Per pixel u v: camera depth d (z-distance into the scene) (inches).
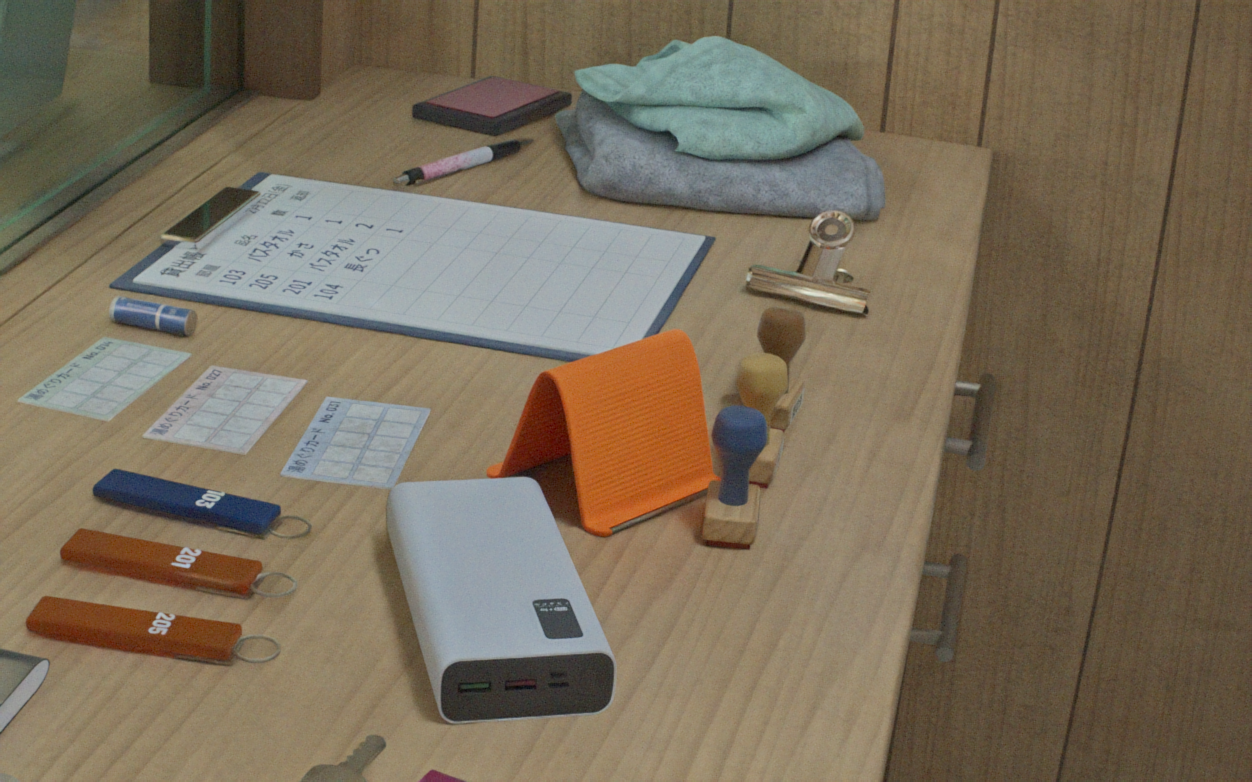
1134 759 67.70
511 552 33.01
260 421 39.32
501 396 41.35
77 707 29.85
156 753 28.97
